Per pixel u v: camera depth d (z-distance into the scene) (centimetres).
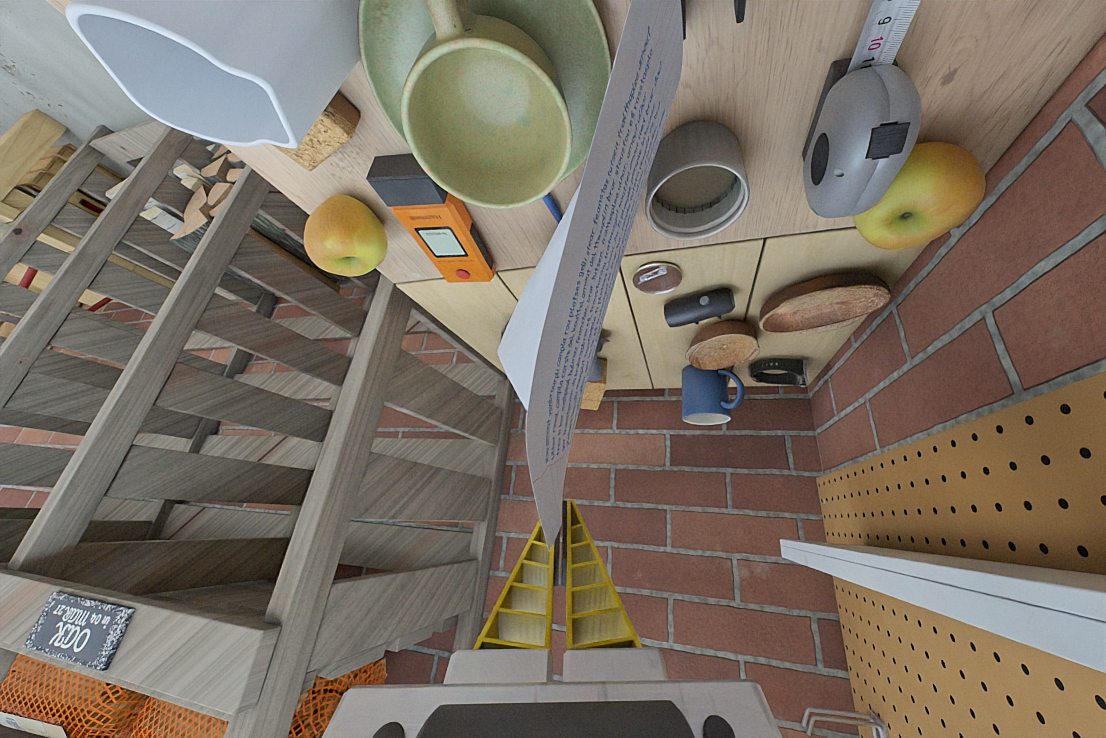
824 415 64.3
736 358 56.3
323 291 95.7
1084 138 21.6
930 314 35.7
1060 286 23.4
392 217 37.0
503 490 81.1
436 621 59.3
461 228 34.5
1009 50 21.1
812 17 20.4
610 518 72.9
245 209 78.7
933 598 17.8
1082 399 20.1
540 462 14.2
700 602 63.6
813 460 67.4
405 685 7.9
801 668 56.9
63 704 59.9
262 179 82.1
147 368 63.4
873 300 40.9
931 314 35.6
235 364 118.0
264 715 34.8
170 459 66.2
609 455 77.8
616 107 11.6
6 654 49.4
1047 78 22.3
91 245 90.1
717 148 24.8
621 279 44.0
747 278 42.1
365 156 30.7
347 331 102.8
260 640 34.8
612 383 78.0
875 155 19.9
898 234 26.4
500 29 17.7
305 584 38.9
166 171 103.9
